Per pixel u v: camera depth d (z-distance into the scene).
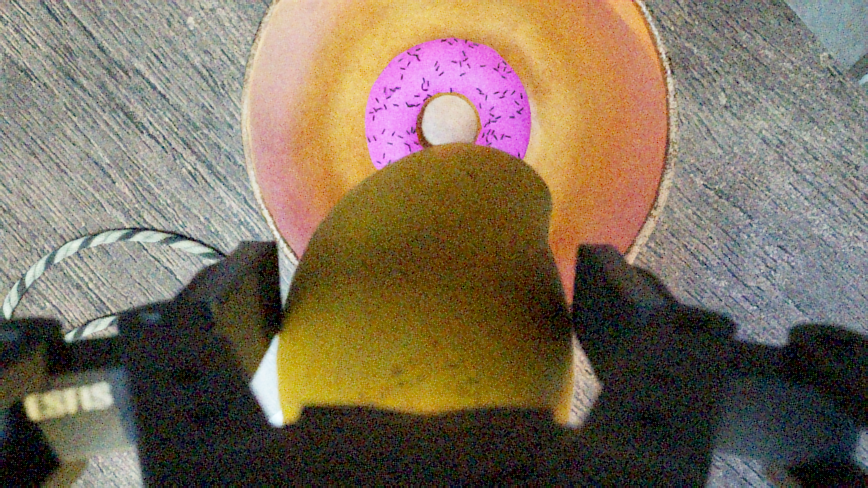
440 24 0.388
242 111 0.315
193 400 0.063
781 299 0.420
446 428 0.069
